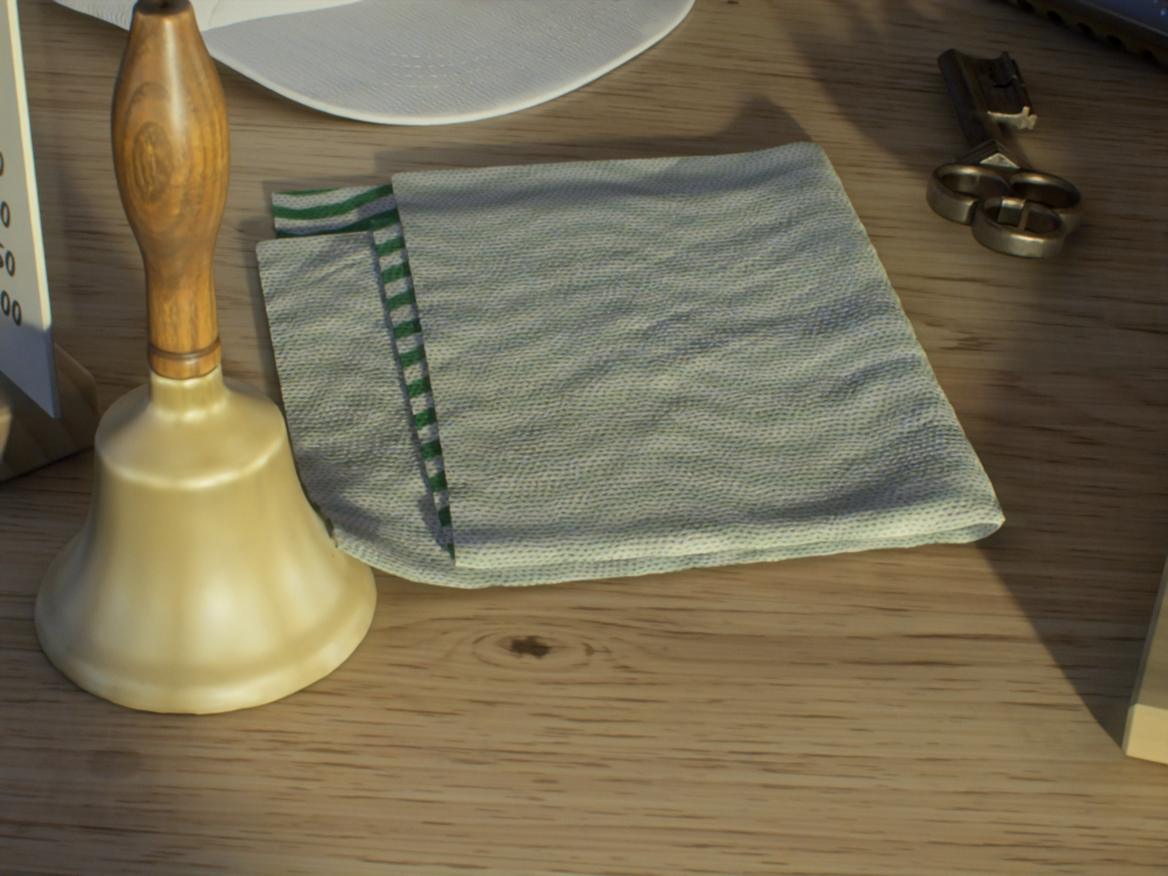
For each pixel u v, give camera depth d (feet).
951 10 3.039
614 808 1.952
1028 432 2.353
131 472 1.989
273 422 2.034
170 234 1.903
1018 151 2.770
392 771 1.981
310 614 2.065
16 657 2.079
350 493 2.235
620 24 2.956
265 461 2.010
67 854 1.902
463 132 2.783
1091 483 2.292
